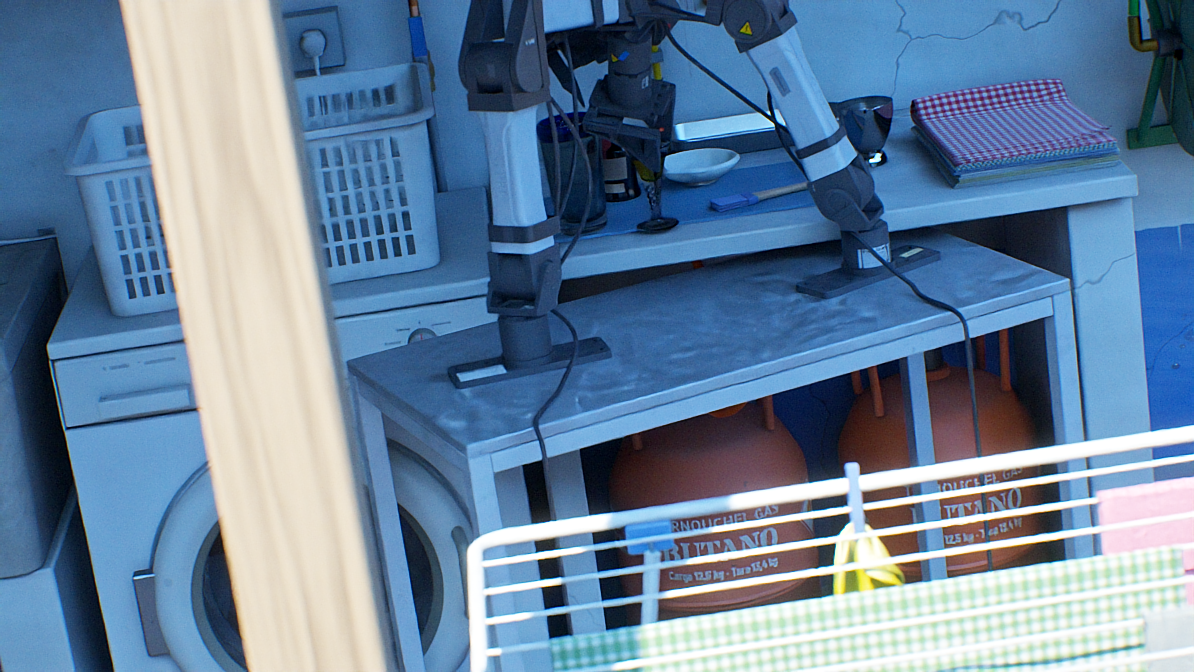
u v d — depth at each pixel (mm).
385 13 4128
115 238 3695
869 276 3595
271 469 1811
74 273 4221
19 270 4015
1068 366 3533
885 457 4057
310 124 4172
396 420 3455
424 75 3900
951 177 3774
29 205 4185
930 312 3450
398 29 4136
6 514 3727
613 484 4126
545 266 3413
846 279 3596
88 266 4021
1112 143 3736
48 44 4113
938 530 4002
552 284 3423
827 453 4378
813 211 3730
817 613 2353
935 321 3436
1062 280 3500
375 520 3656
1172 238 4303
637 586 4128
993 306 3465
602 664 2355
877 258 3559
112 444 3718
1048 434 4147
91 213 3687
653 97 3653
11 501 3722
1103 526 2486
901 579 2576
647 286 3724
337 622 1846
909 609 2357
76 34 4111
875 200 3633
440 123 4183
